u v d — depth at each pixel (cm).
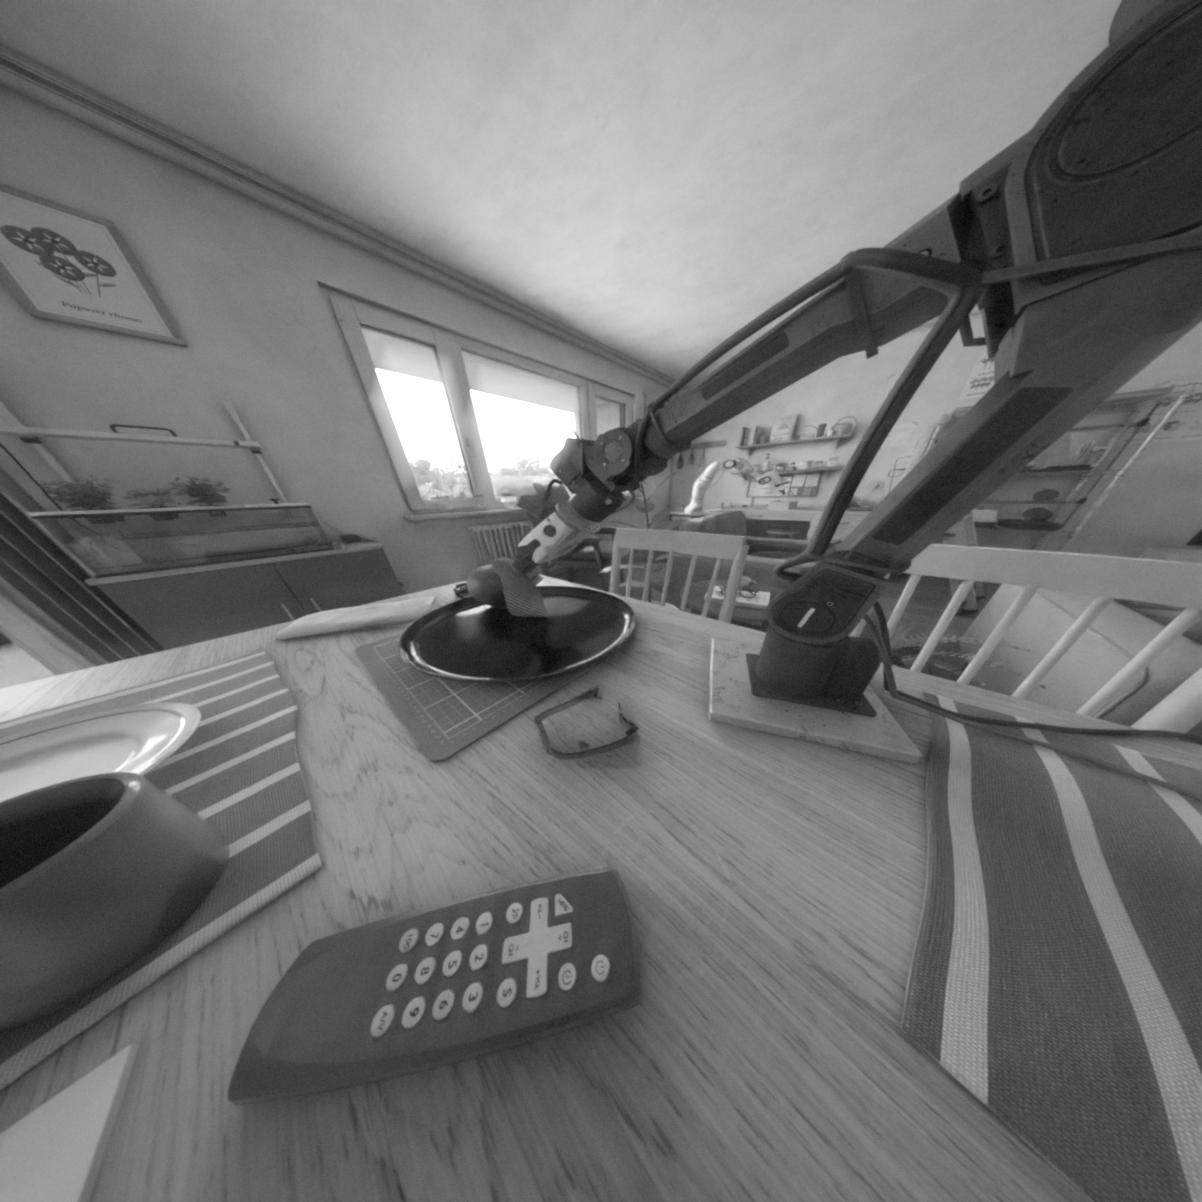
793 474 303.3
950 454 16.2
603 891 14.6
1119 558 41.4
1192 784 20.4
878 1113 10.1
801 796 20.5
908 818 19.0
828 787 21.0
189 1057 11.4
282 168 102.1
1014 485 219.8
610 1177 9.3
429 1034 10.8
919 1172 9.2
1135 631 64.3
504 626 46.9
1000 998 12.2
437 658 37.8
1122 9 53.6
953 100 88.5
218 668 37.5
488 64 78.6
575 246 137.7
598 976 12.0
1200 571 37.5
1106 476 195.1
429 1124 10.1
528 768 23.1
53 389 96.9
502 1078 10.9
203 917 15.1
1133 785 20.5
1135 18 55.5
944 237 13.8
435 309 161.4
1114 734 24.3
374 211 118.3
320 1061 10.4
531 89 83.7
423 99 85.3
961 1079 10.5
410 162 101.3
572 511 40.7
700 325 207.1
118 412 106.0
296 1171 9.4
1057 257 11.4
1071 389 13.2
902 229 133.0
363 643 43.4
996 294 15.1
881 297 15.7
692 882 16.1
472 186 109.7
